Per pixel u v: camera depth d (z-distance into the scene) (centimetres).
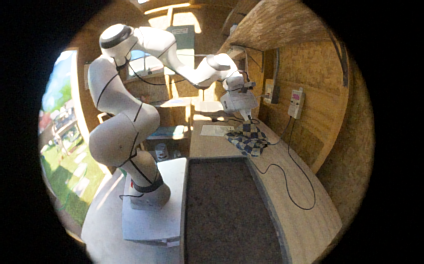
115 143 17.2
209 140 46.8
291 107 39.1
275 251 7.5
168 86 108.3
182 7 51.2
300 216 14.5
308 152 36.5
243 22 21.4
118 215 67.1
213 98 128.9
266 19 14.7
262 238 10.7
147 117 26.2
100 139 14.3
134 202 32.7
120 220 62.9
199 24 73.6
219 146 43.0
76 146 152.0
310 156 34.9
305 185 22.6
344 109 11.1
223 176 25.0
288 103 44.0
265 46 40.5
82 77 43.2
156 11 47.6
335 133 16.5
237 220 14.7
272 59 52.0
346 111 10.7
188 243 11.1
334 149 19.3
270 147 42.5
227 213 16.6
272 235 10.7
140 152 30.4
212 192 20.8
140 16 46.0
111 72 17.1
